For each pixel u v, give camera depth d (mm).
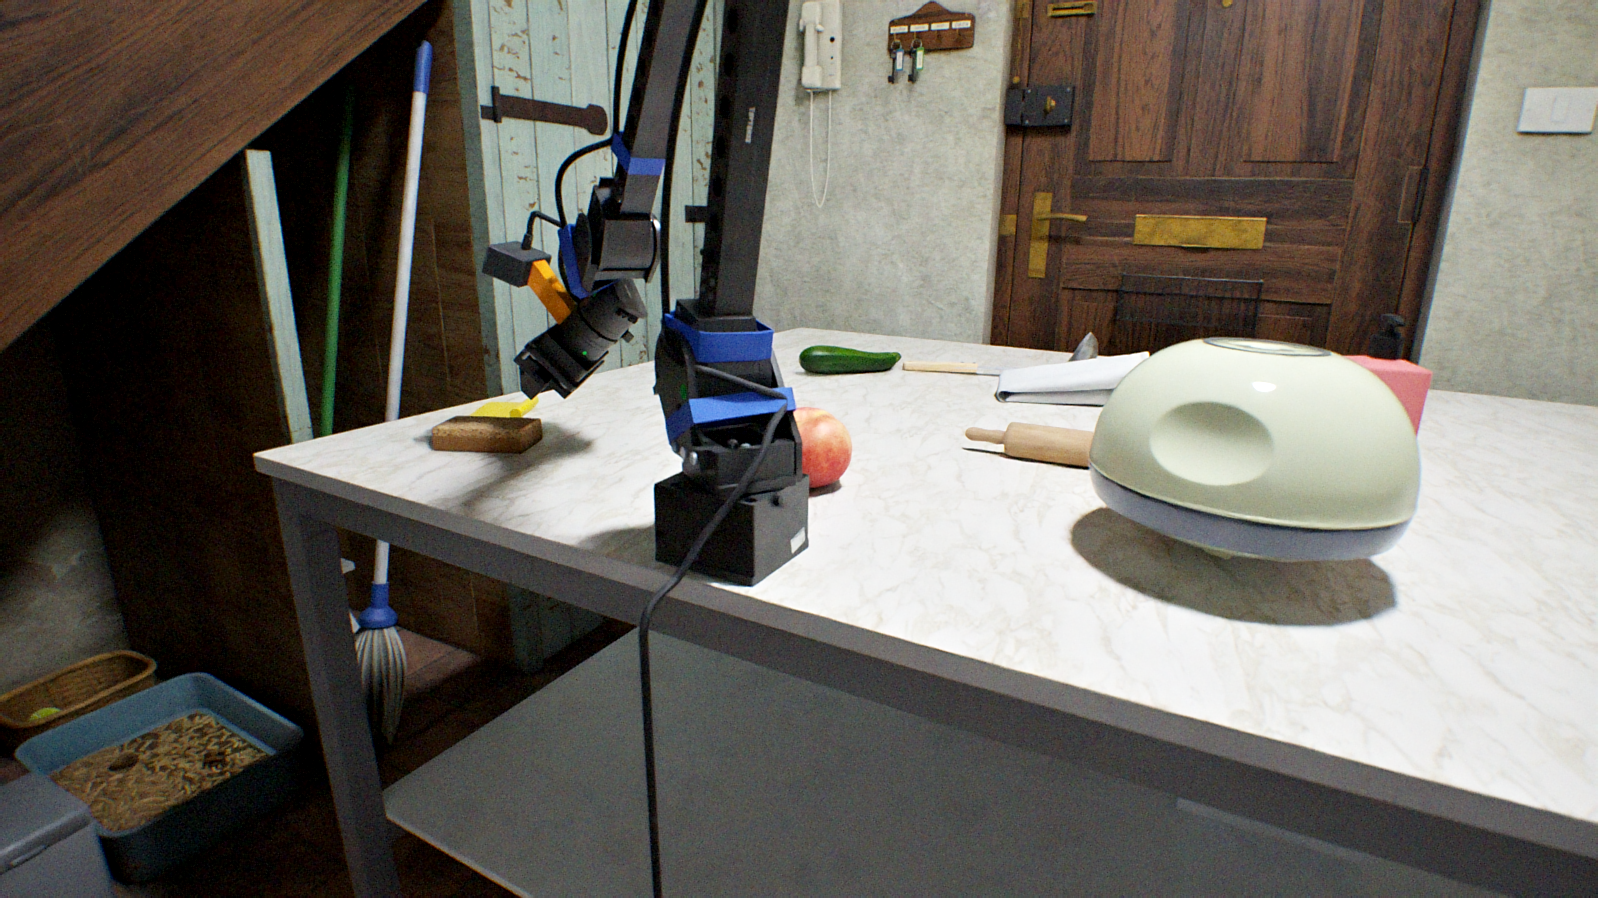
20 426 1549
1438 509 795
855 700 1350
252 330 1232
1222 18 1710
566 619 1890
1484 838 402
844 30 2010
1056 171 1943
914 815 1088
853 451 958
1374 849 430
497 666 1836
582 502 773
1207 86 1755
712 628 631
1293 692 477
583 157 1727
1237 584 622
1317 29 1639
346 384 1848
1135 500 607
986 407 1195
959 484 847
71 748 1395
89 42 934
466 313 1607
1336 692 477
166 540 1554
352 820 1030
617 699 1338
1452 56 1546
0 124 872
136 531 1610
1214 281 1845
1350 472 533
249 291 1210
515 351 1635
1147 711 465
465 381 1657
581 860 999
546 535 693
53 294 942
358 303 1756
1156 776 482
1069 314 2020
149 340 1393
